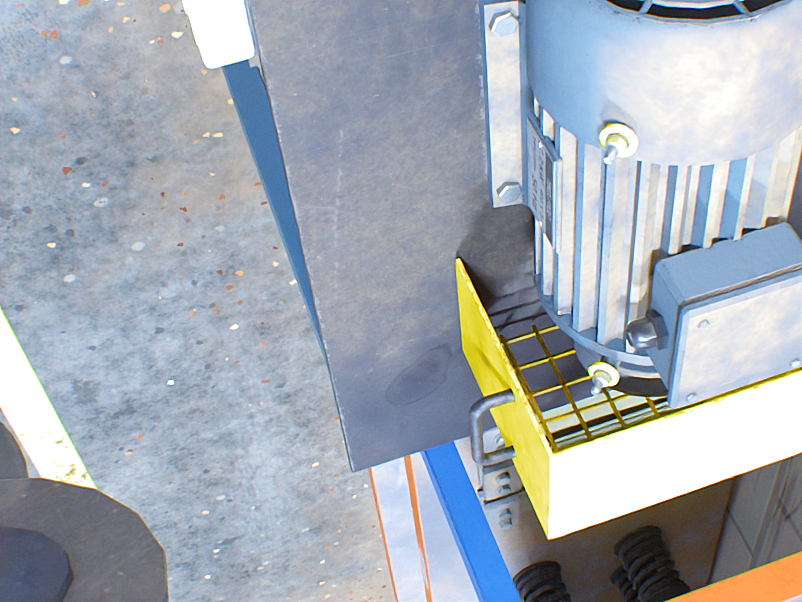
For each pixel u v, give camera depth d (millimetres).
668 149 688
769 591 1200
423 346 1053
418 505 1622
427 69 829
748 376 795
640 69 650
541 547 1823
